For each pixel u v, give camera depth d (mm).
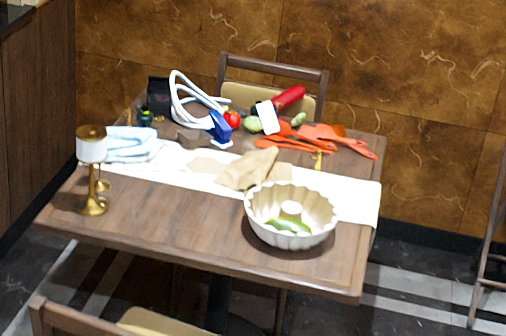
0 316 2877
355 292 2027
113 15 3347
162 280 3145
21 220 3263
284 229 2118
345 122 3345
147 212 2231
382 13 3085
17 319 2873
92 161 2104
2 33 2717
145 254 2106
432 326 3082
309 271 2080
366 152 2635
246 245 2148
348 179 2498
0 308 2913
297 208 2181
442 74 3149
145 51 3395
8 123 2971
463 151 3288
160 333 2211
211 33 3286
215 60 3341
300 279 2048
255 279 2064
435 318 3125
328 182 2471
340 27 3150
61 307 1683
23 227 3298
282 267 2083
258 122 2675
